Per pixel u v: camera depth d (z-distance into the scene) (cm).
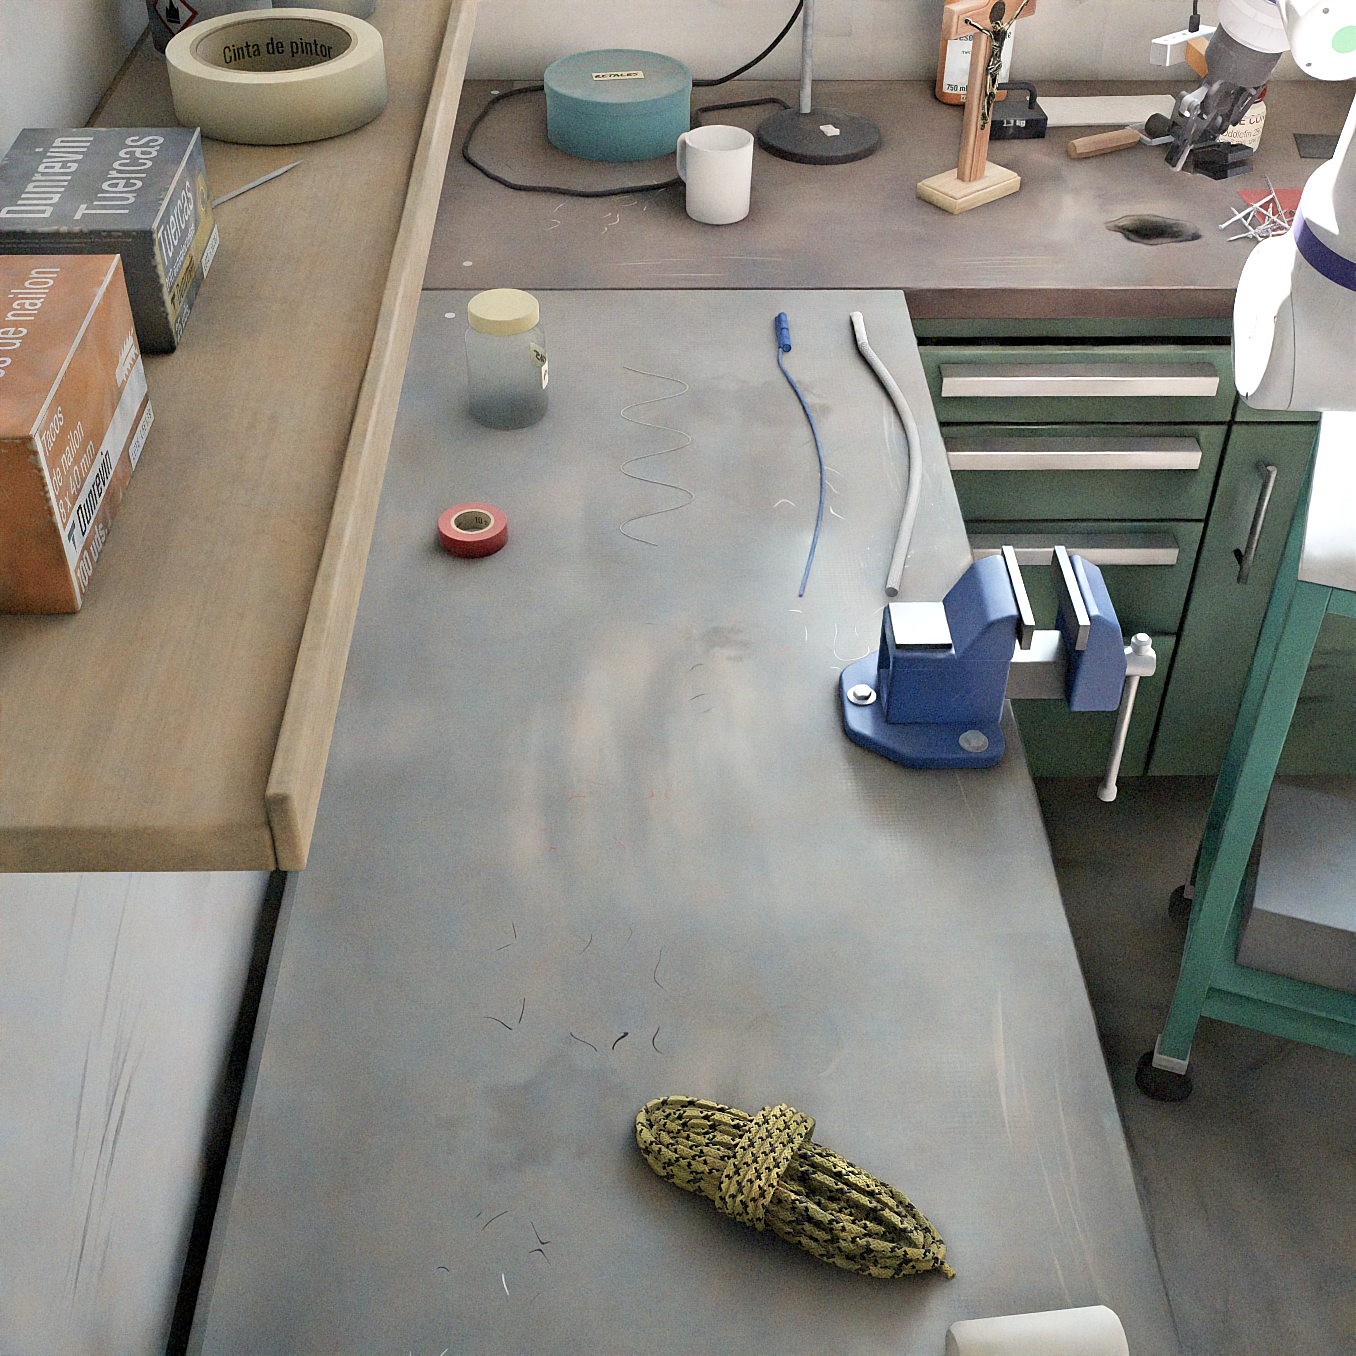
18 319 56.4
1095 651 129.6
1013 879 124.0
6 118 75.2
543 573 152.1
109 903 89.2
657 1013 114.3
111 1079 89.4
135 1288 93.4
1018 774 132.3
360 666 141.9
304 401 65.4
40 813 48.2
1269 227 204.4
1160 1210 206.7
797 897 122.5
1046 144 225.9
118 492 59.6
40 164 69.3
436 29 96.5
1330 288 152.0
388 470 164.7
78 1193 84.1
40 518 52.8
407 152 83.4
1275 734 178.9
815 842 126.7
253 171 81.5
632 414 172.9
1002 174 213.3
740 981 116.5
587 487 162.7
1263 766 181.8
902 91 239.7
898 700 133.2
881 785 131.5
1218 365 202.9
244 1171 104.7
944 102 236.0
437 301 191.0
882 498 161.6
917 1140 106.8
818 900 122.3
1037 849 126.3
